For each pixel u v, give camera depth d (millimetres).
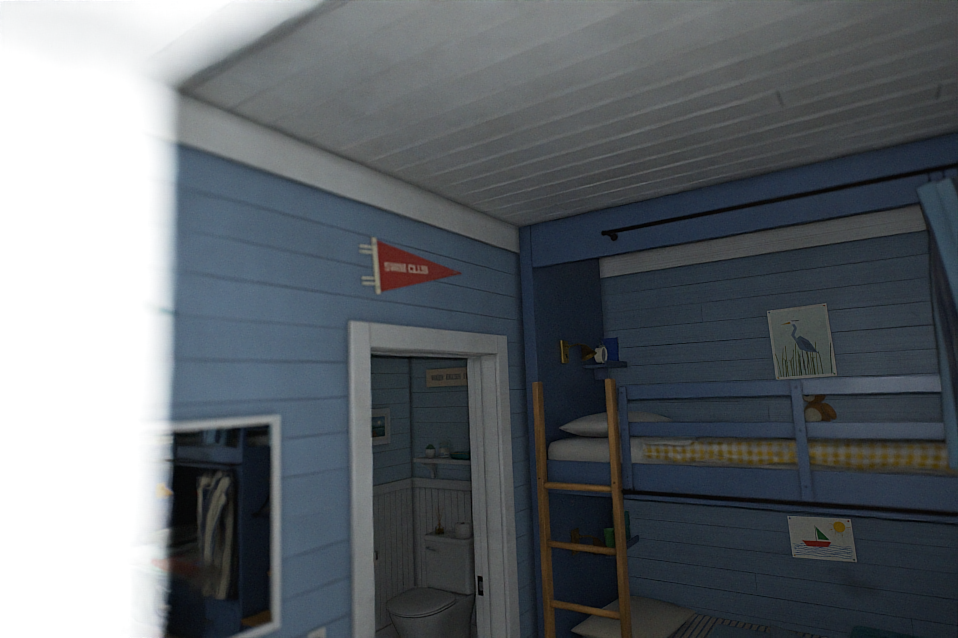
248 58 1493
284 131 1912
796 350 3288
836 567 3110
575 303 3600
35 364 245
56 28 257
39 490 242
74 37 263
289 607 1790
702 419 3549
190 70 1537
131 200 289
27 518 238
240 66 1527
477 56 1525
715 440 2615
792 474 2341
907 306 3019
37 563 239
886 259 3084
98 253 270
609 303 3941
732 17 1403
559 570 3105
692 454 2603
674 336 3680
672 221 2569
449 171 2318
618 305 3904
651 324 3768
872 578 3019
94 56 277
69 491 251
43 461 244
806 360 3257
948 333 1968
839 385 2274
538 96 1747
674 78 1675
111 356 274
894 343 3038
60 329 254
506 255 3068
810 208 2373
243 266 1775
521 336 3115
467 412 4535
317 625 1868
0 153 233
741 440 2583
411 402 4863
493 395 2860
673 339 3682
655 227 2731
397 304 2331
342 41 1437
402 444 4727
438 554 4344
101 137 276
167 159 1612
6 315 230
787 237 3340
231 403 1698
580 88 1710
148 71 302
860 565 3051
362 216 2216
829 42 1524
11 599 231
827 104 1873
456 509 4526
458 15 1355
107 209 275
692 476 2557
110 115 280
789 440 2483
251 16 1329
